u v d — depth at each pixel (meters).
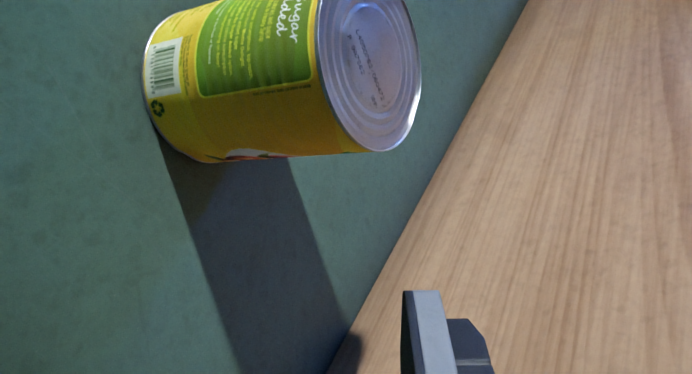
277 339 0.319
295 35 0.201
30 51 0.213
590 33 0.588
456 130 0.531
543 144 0.461
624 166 0.402
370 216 0.403
